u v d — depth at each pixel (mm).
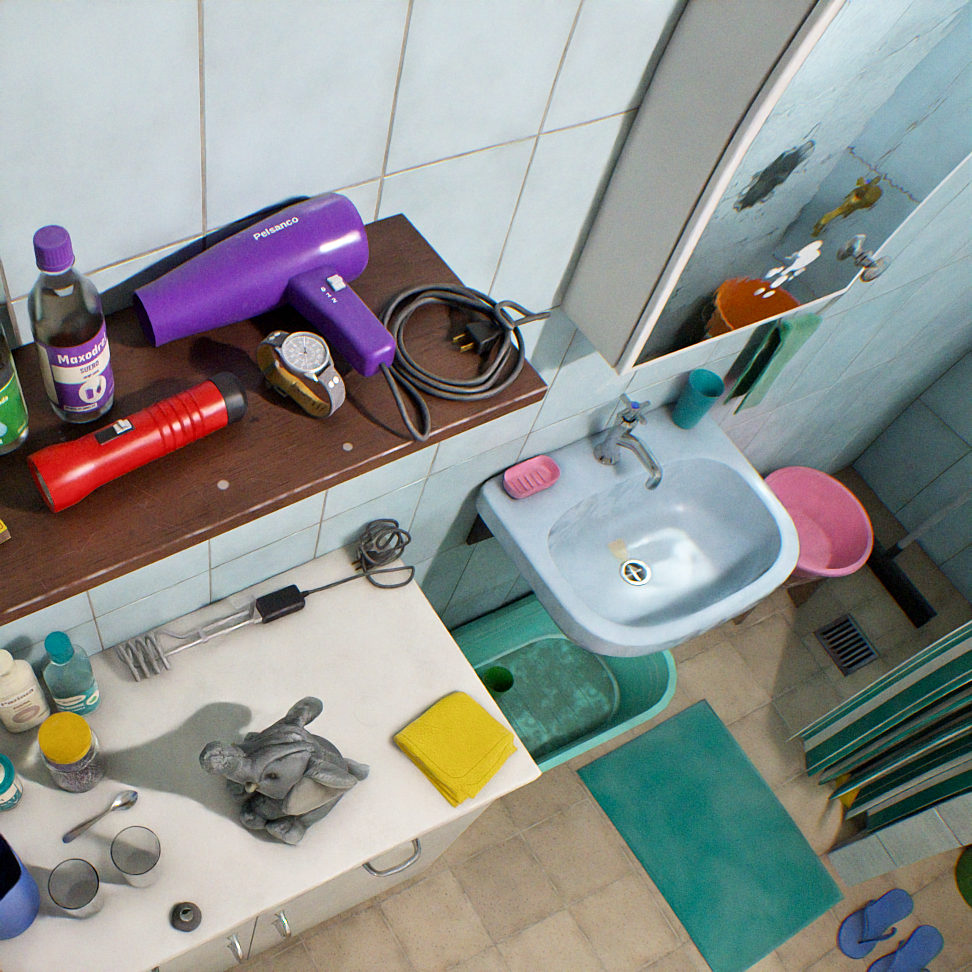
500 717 1407
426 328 859
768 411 1879
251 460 803
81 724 1260
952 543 2356
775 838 2134
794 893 2082
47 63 628
